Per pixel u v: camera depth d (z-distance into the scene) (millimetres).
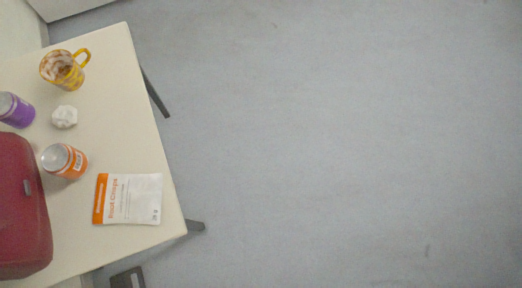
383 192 1478
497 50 1705
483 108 1597
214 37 1811
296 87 1682
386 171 1510
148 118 886
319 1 1865
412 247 1392
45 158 745
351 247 1403
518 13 1779
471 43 1727
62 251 774
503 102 1603
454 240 1394
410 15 1805
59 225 796
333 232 1427
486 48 1712
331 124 1604
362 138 1571
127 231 784
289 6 1862
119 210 789
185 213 1485
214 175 1541
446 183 1479
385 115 1607
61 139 876
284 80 1699
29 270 711
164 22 1861
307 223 1446
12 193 709
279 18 1836
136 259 1424
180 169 1558
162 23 1859
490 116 1581
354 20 1810
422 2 1832
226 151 1579
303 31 1799
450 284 1337
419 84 1657
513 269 1348
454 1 1825
